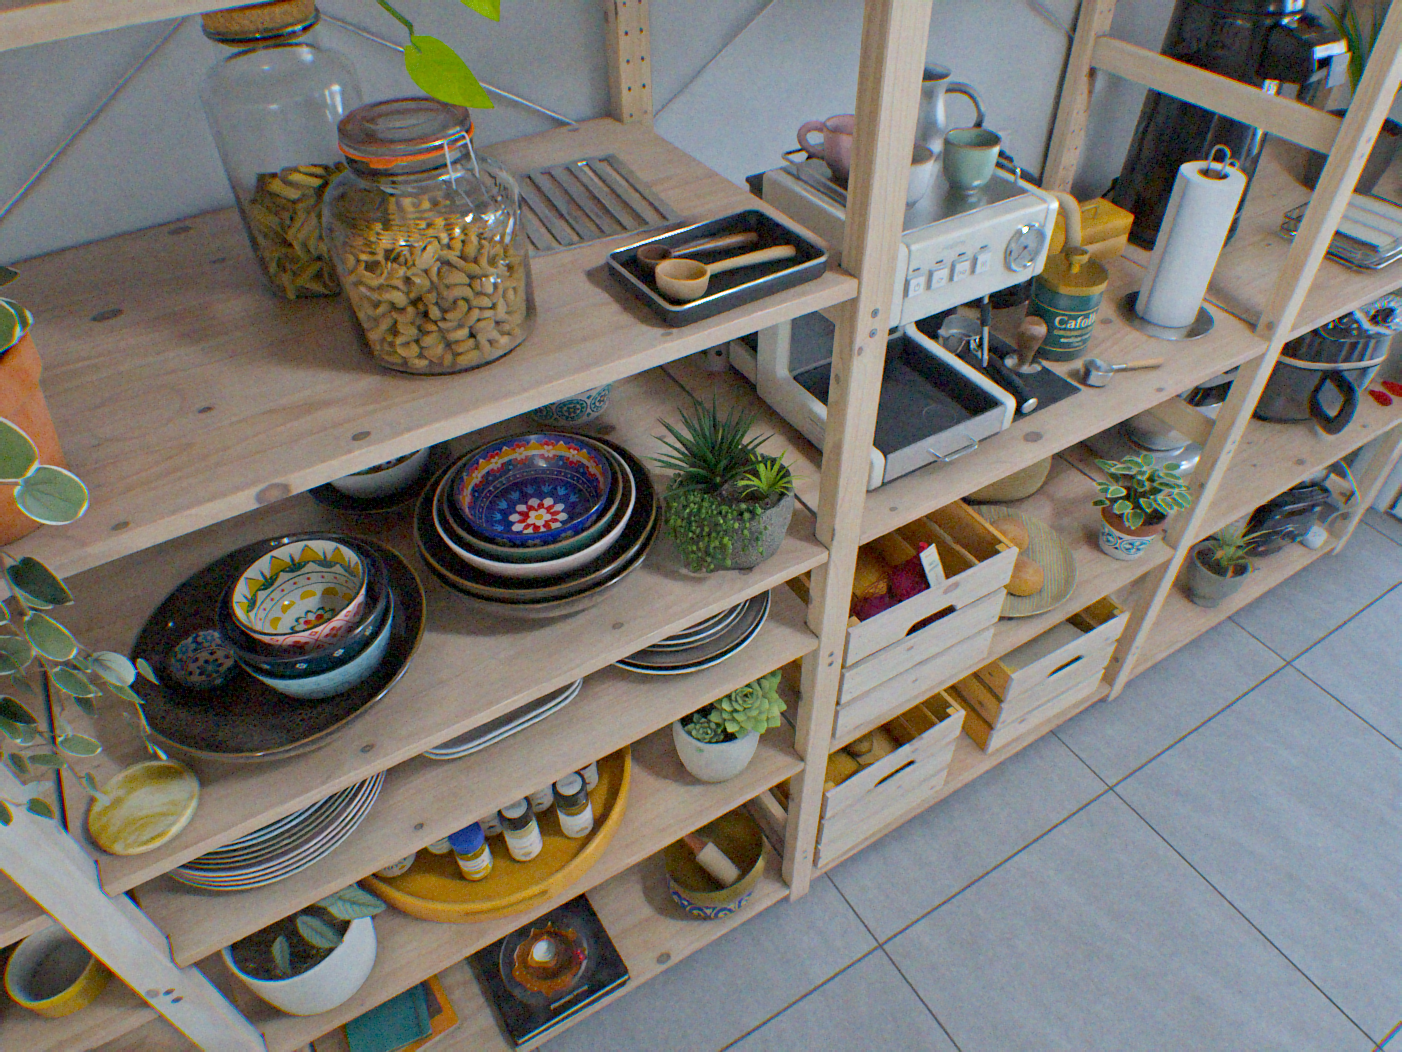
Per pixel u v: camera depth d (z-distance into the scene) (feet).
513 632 3.391
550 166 3.484
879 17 2.386
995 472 3.991
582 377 2.534
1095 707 6.744
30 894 2.558
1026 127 5.289
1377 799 6.152
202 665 3.202
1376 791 6.195
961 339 4.374
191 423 2.398
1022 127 5.272
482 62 3.538
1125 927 5.586
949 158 3.361
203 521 2.190
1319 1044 5.069
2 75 2.789
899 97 2.525
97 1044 3.103
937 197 3.425
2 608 1.779
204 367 2.583
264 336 2.692
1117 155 5.865
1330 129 4.101
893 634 4.420
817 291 2.820
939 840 6.026
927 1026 5.209
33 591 1.880
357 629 2.899
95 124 2.998
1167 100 4.934
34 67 2.821
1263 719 6.636
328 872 3.290
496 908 4.089
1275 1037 5.105
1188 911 5.645
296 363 2.587
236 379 2.537
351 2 3.185
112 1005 3.156
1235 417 5.025
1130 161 5.301
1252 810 6.122
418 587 3.291
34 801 2.203
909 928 5.616
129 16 1.554
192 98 3.103
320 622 3.125
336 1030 5.061
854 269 2.876
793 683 4.976
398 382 2.511
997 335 4.754
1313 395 6.252
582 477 3.616
